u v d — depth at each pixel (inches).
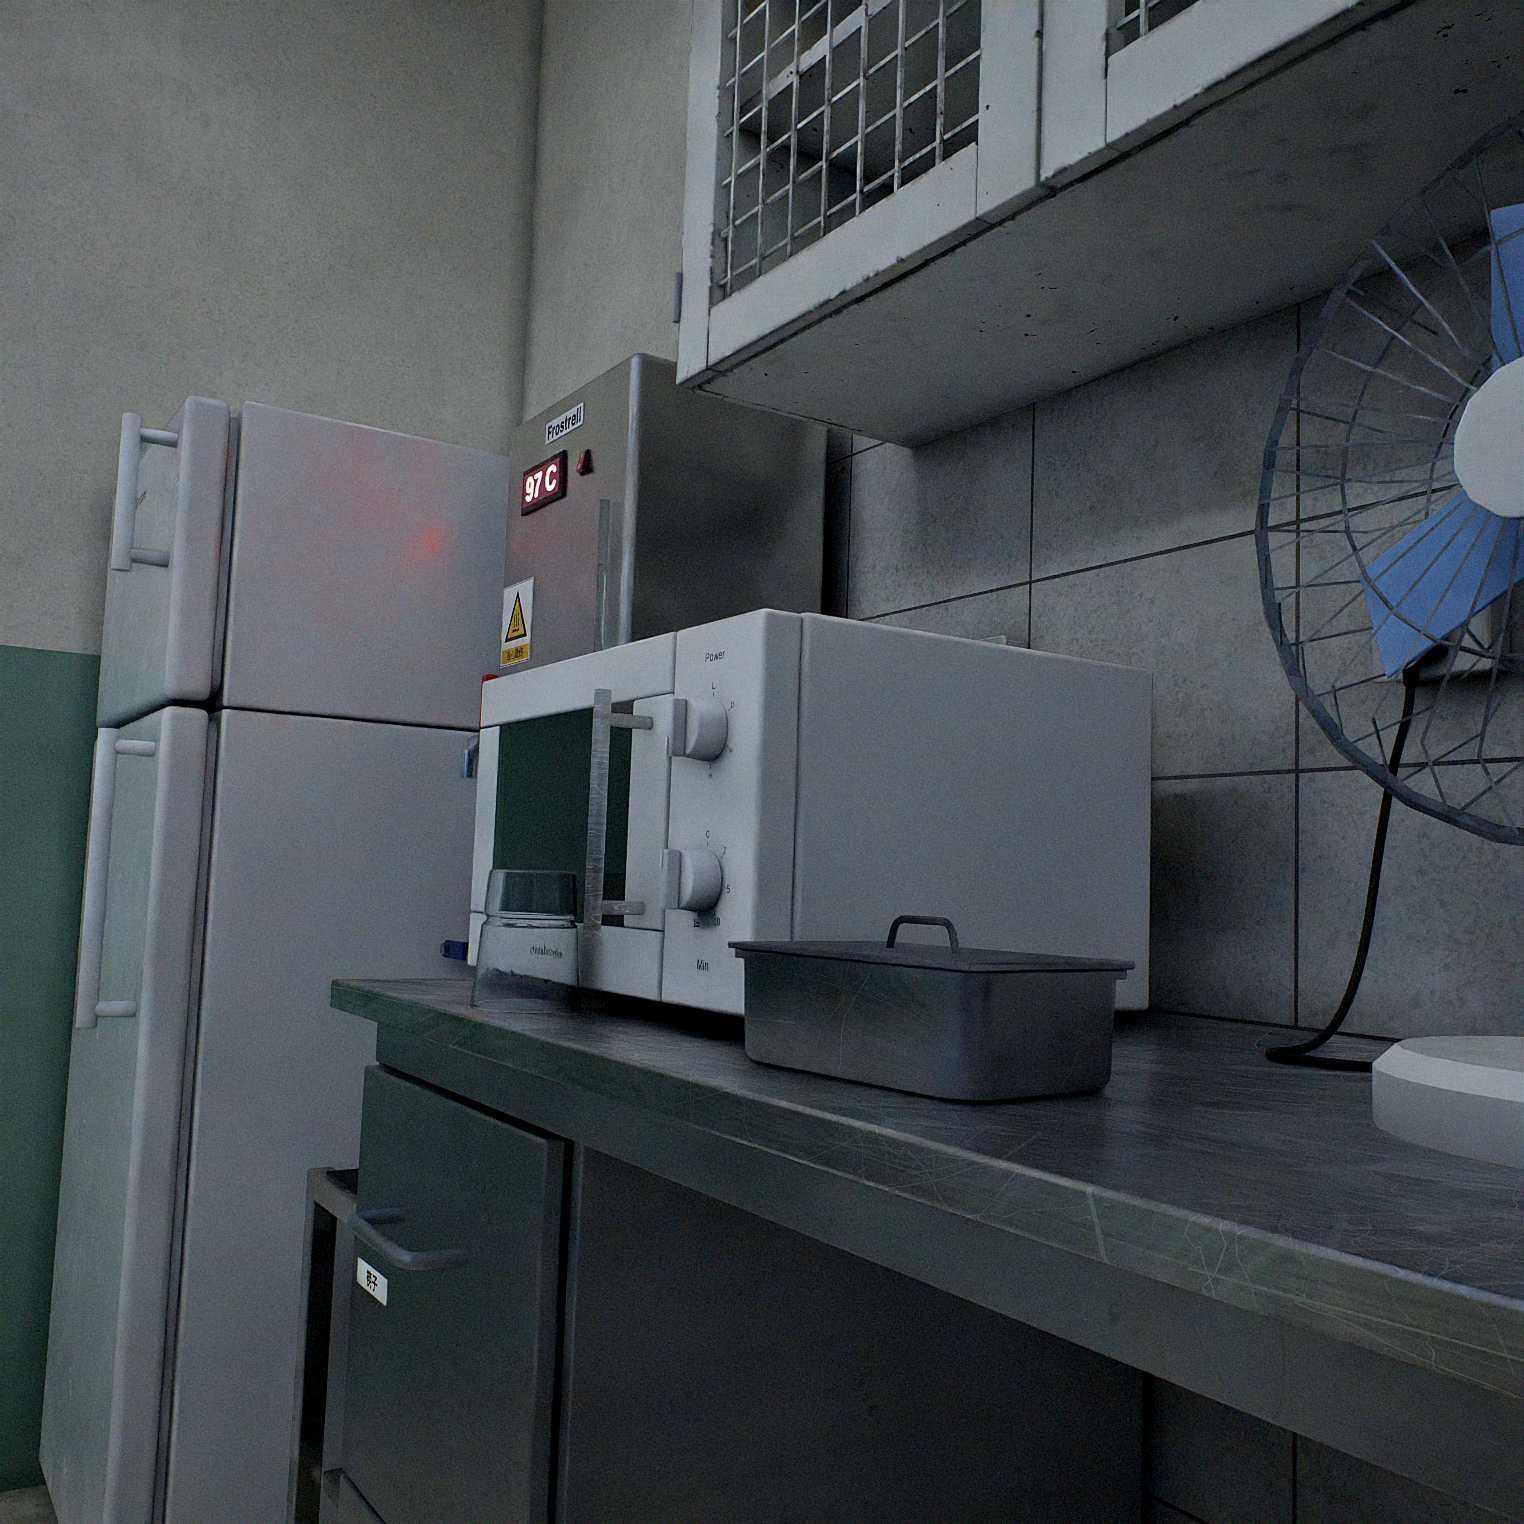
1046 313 45.69
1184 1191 18.22
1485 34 30.26
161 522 66.99
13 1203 78.13
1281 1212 17.20
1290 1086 28.95
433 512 70.04
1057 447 52.87
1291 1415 16.78
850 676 35.18
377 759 67.83
